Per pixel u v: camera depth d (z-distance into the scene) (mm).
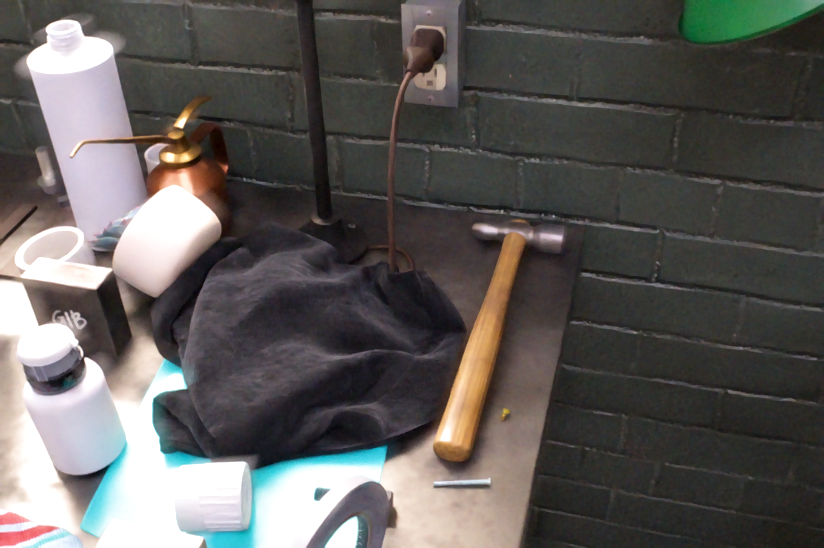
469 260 994
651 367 1162
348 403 819
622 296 1107
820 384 1109
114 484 768
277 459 773
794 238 999
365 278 919
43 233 942
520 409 823
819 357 1085
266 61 1040
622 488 1312
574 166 1017
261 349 836
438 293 883
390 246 862
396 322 907
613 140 985
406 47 930
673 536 1346
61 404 729
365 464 777
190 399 805
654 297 1096
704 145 961
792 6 662
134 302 956
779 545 1298
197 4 1019
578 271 983
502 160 1037
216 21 1025
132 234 888
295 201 1093
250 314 850
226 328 841
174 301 884
